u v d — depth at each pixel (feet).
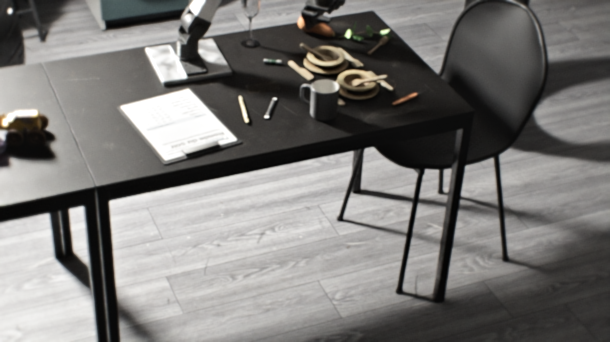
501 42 11.325
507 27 11.254
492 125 11.357
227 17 16.656
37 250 11.894
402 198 12.963
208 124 9.670
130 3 15.956
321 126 9.740
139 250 11.965
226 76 10.406
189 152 9.248
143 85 10.205
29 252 11.861
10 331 10.841
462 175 10.497
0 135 9.413
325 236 12.302
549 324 11.245
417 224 12.555
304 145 9.488
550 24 16.903
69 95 10.004
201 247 12.051
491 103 11.443
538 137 14.198
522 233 12.495
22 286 11.400
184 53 10.396
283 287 11.554
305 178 13.222
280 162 9.502
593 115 14.710
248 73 10.470
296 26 11.316
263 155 9.368
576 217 12.790
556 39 16.496
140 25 16.326
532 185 13.294
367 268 11.868
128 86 10.179
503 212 11.690
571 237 12.470
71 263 11.737
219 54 10.649
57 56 15.448
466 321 11.231
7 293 11.301
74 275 11.577
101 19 15.955
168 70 10.351
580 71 15.704
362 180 13.236
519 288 11.695
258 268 11.794
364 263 11.936
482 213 12.781
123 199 12.723
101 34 16.042
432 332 11.075
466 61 11.755
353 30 11.140
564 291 11.685
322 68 10.557
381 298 11.472
